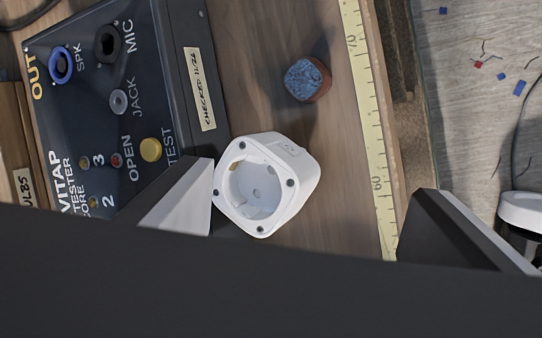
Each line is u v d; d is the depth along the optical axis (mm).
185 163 89
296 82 281
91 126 309
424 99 883
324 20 283
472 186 1033
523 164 970
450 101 1024
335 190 301
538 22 903
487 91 980
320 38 287
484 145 1004
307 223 316
